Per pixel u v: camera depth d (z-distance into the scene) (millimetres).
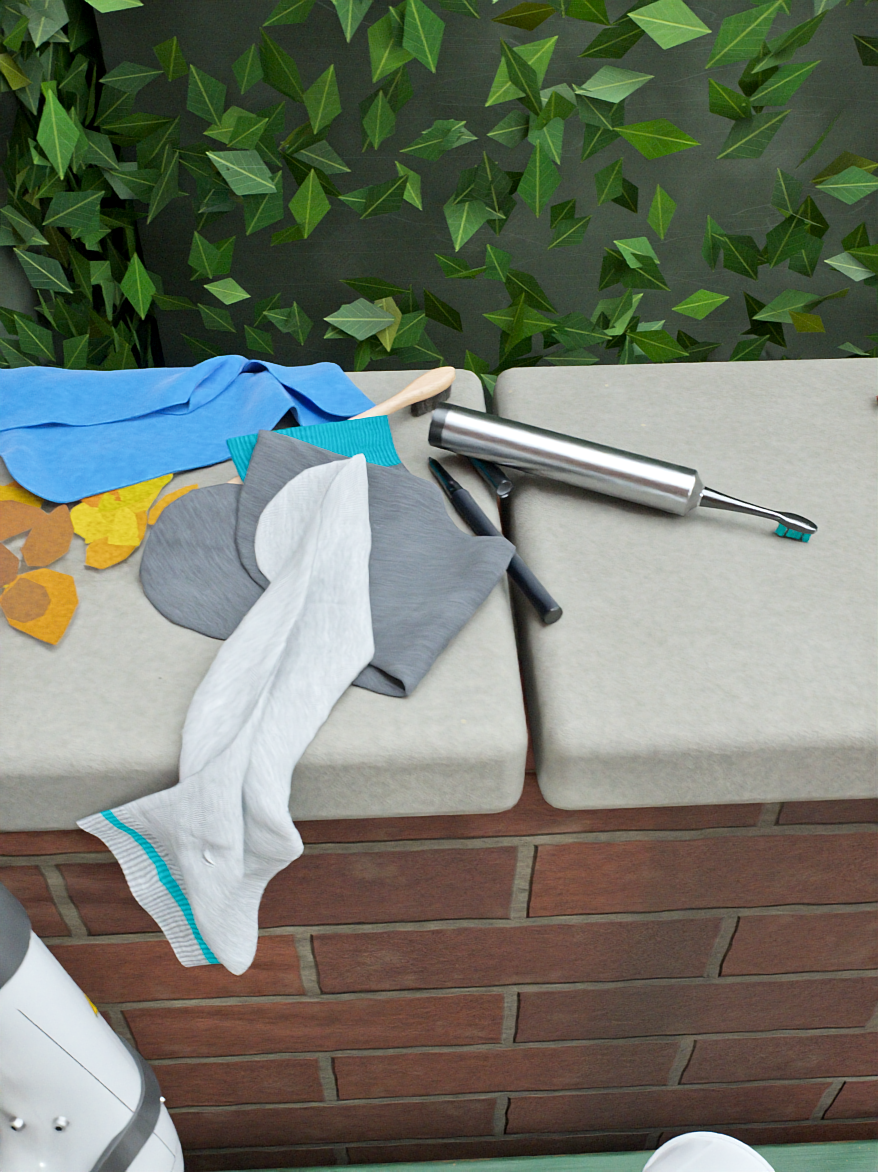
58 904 549
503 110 701
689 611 487
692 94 699
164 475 549
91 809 453
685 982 637
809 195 698
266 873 463
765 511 514
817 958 624
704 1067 721
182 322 795
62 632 473
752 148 647
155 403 586
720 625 480
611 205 748
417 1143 791
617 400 600
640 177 735
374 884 549
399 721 443
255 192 659
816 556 512
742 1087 747
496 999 641
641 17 597
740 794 466
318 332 805
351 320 734
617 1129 789
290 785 448
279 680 448
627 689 455
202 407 594
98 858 523
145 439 572
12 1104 434
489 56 678
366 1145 789
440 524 523
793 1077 739
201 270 704
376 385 611
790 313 739
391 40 606
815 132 720
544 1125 778
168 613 484
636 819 520
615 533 523
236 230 748
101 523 523
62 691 455
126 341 804
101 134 658
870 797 474
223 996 624
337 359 822
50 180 688
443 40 670
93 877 534
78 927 565
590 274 783
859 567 506
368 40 669
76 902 549
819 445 571
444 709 448
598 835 528
